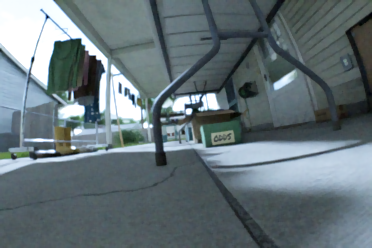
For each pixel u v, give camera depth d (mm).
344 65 892
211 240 64
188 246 61
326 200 67
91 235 68
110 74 2887
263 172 166
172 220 90
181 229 78
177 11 584
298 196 86
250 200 102
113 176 249
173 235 72
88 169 338
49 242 53
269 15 605
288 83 1782
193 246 61
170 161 391
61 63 1216
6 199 94
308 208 67
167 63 1029
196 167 271
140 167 336
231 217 84
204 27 716
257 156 275
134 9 1986
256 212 83
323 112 1072
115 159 576
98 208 111
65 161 581
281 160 202
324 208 60
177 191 152
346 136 232
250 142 600
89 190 163
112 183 200
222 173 201
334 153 154
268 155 261
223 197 119
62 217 86
